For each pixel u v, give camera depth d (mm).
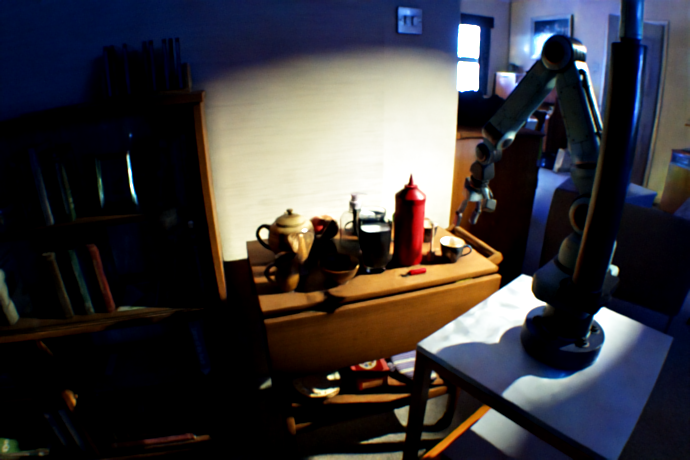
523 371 671
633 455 1086
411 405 832
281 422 1367
